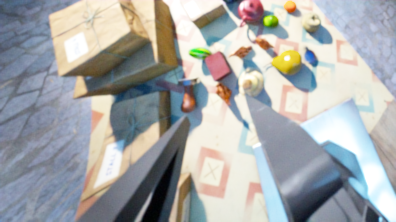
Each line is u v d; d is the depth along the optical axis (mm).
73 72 207
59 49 216
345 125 377
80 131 692
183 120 77
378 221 190
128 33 262
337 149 335
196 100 361
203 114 346
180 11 496
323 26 564
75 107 741
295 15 571
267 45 438
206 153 301
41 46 876
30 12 988
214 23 495
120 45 260
